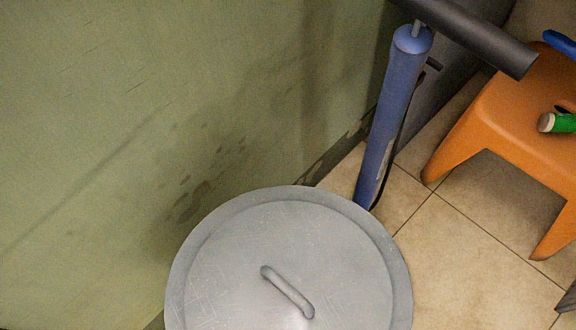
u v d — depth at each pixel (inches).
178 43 13.46
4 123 10.72
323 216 18.21
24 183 12.49
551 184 26.33
